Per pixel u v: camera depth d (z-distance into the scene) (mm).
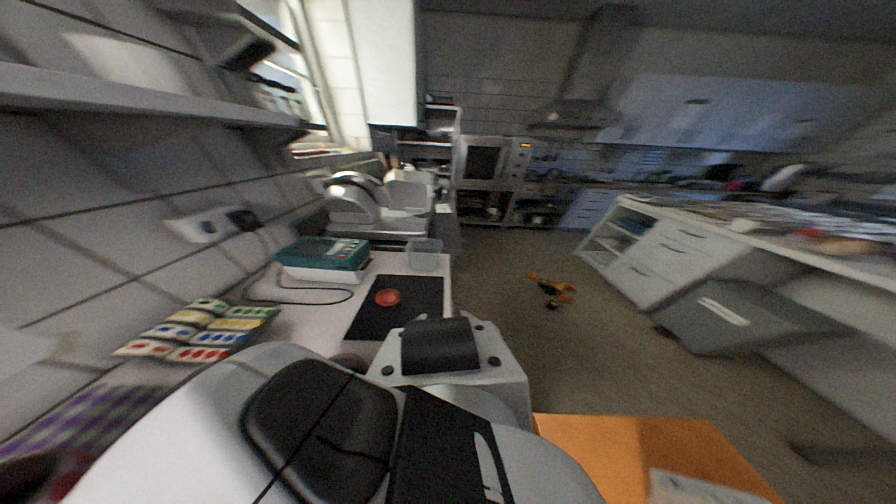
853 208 2059
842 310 1009
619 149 2549
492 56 1943
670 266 1331
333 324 427
